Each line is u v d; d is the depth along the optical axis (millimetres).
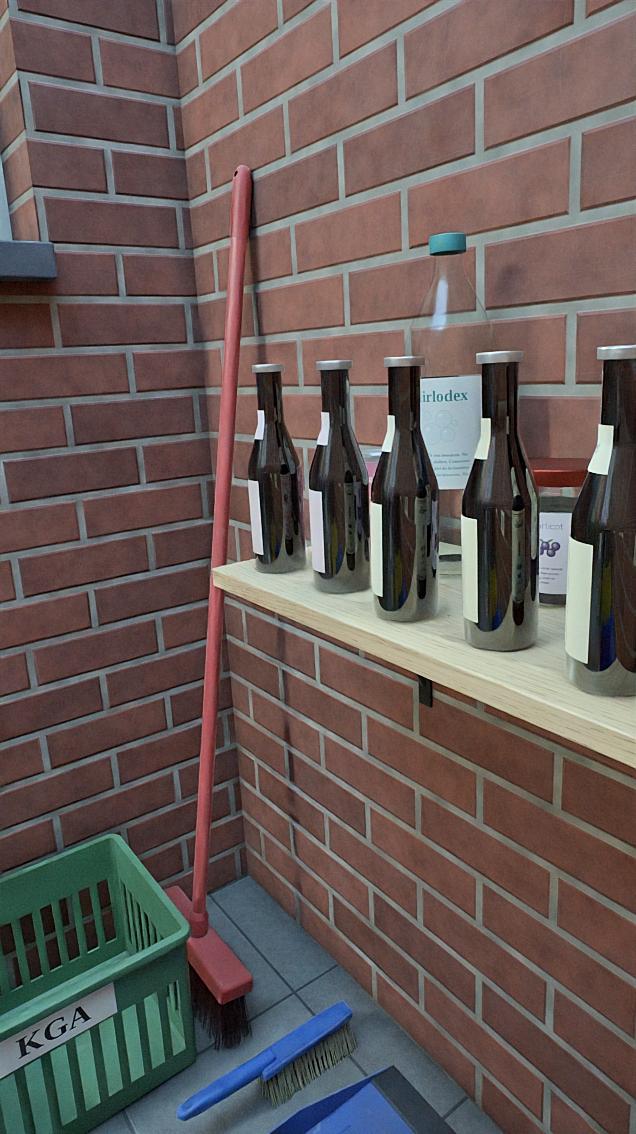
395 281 841
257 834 1421
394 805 1034
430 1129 976
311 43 880
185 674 1328
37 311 1077
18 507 1108
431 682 918
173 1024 1150
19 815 1188
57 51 1035
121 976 973
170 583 1280
